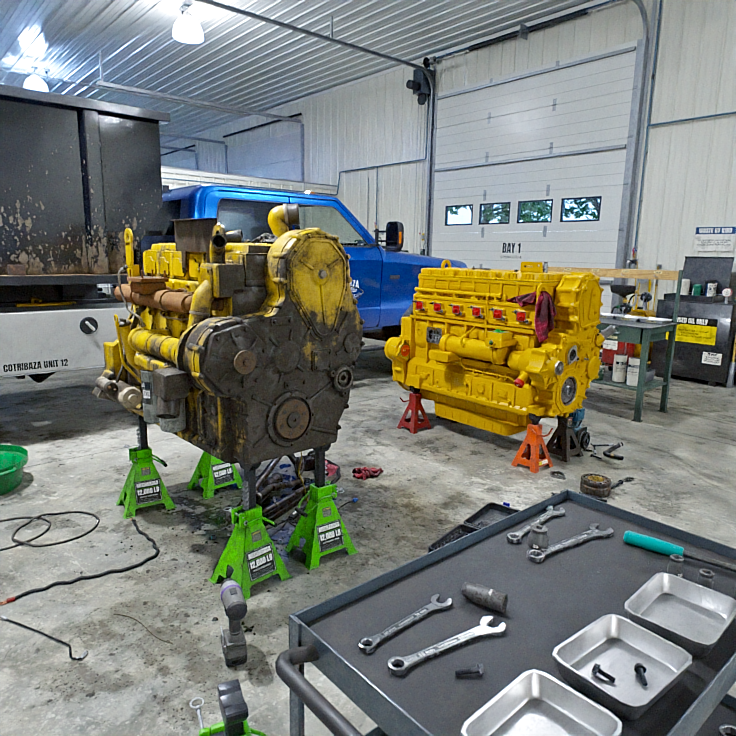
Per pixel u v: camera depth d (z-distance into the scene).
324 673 0.900
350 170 12.354
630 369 5.333
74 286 4.846
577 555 1.210
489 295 4.251
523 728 0.760
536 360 3.834
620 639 0.940
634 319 5.542
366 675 0.856
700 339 6.825
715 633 0.960
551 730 0.758
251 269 2.455
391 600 1.041
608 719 0.746
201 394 2.596
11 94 3.781
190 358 2.258
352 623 0.975
